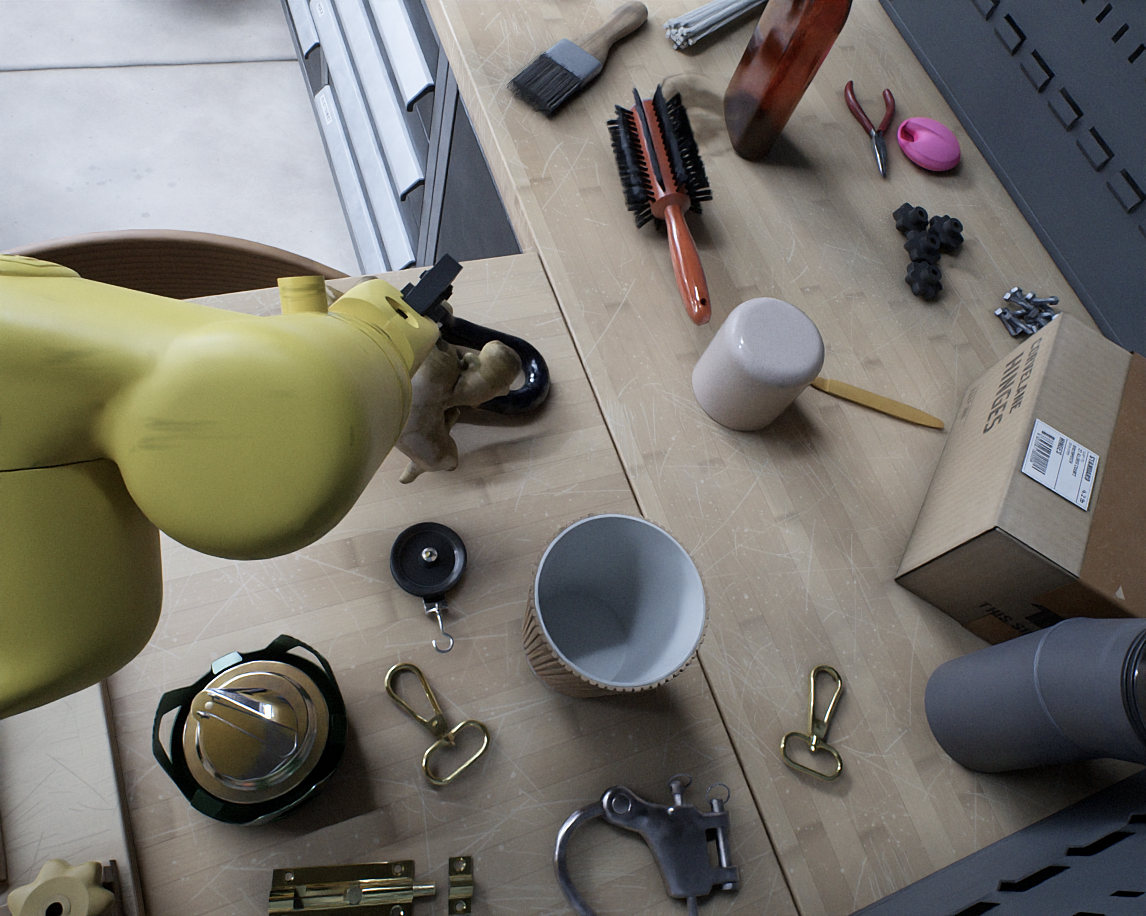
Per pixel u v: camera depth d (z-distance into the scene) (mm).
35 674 246
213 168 1818
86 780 445
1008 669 523
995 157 886
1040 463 564
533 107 776
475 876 483
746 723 561
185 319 248
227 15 2028
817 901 520
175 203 1755
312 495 245
